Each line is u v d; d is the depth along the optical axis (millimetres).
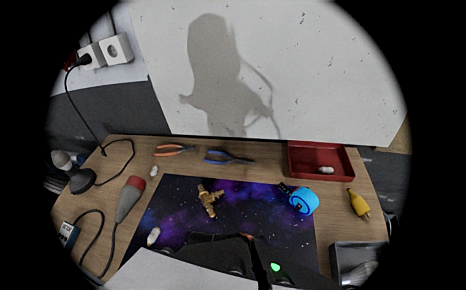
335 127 340
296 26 226
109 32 433
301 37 236
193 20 244
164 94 359
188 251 66
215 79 315
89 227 439
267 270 63
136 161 616
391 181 679
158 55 296
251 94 324
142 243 403
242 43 260
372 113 297
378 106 283
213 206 462
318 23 215
